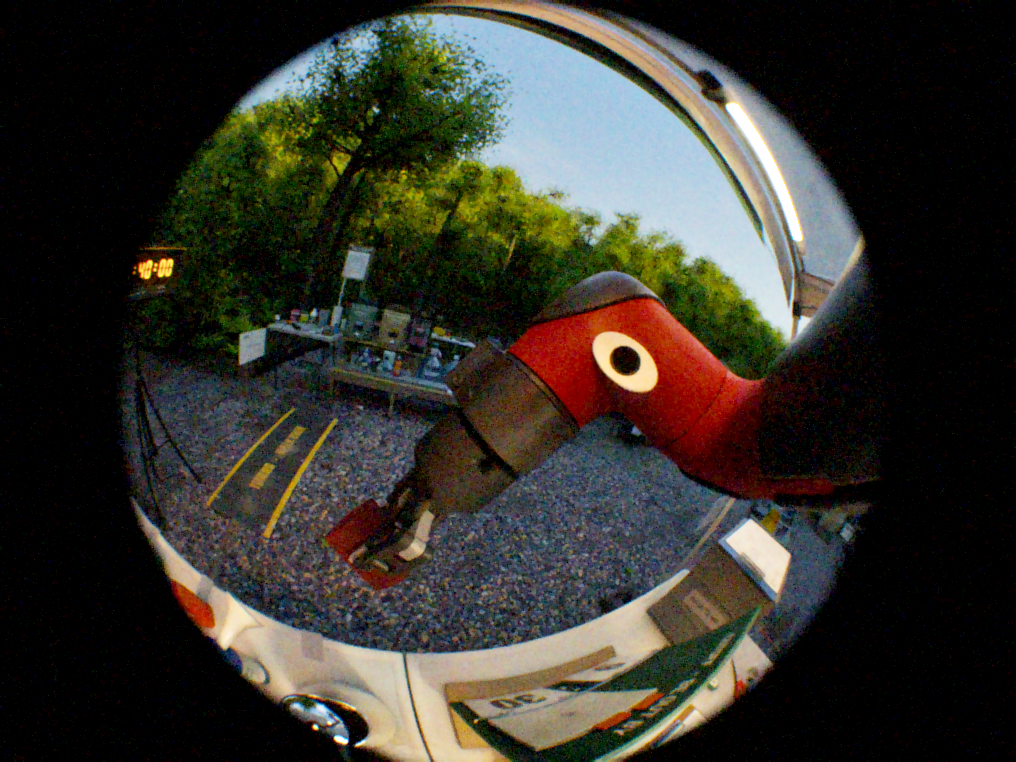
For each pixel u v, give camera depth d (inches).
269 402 66.72
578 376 5.65
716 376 4.51
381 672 5.90
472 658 9.34
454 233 335.38
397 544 4.52
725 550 10.59
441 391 100.30
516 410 5.73
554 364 5.75
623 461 126.47
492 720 2.66
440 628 27.25
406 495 6.30
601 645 11.05
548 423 5.77
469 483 5.81
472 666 8.63
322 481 49.56
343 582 28.28
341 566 31.16
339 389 94.23
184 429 25.02
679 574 19.31
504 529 58.81
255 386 70.13
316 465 53.53
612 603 35.88
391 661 7.15
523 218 609.06
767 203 10.18
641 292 5.58
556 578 45.42
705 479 4.37
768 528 34.40
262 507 30.88
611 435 167.50
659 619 12.50
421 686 5.89
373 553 4.76
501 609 34.81
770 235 11.83
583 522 68.59
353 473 58.38
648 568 49.95
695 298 444.94
